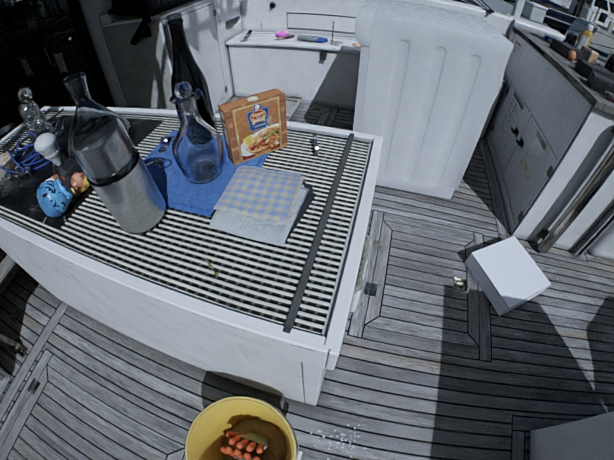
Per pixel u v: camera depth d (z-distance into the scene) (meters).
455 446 0.817
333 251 0.487
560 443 0.650
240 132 0.575
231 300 0.427
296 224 0.517
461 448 0.810
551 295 1.184
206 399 0.931
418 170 1.509
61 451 0.734
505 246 1.278
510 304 1.082
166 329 0.656
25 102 0.646
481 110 1.175
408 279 1.266
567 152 0.996
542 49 1.199
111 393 0.906
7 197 0.573
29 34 1.551
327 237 0.505
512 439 0.807
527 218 1.304
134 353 1.019
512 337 1.067
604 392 0.859
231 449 0.671
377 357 1.046
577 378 0.918
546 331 1.070
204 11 1.664
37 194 0.480
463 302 1.186
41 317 1.072
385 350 1.063
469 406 0.905
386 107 1.298
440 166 1.458
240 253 0.482
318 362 0.420
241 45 2.030
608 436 0.494
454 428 0.858
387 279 1.267
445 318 1.142
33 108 0.683
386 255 1.349
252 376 0.781
